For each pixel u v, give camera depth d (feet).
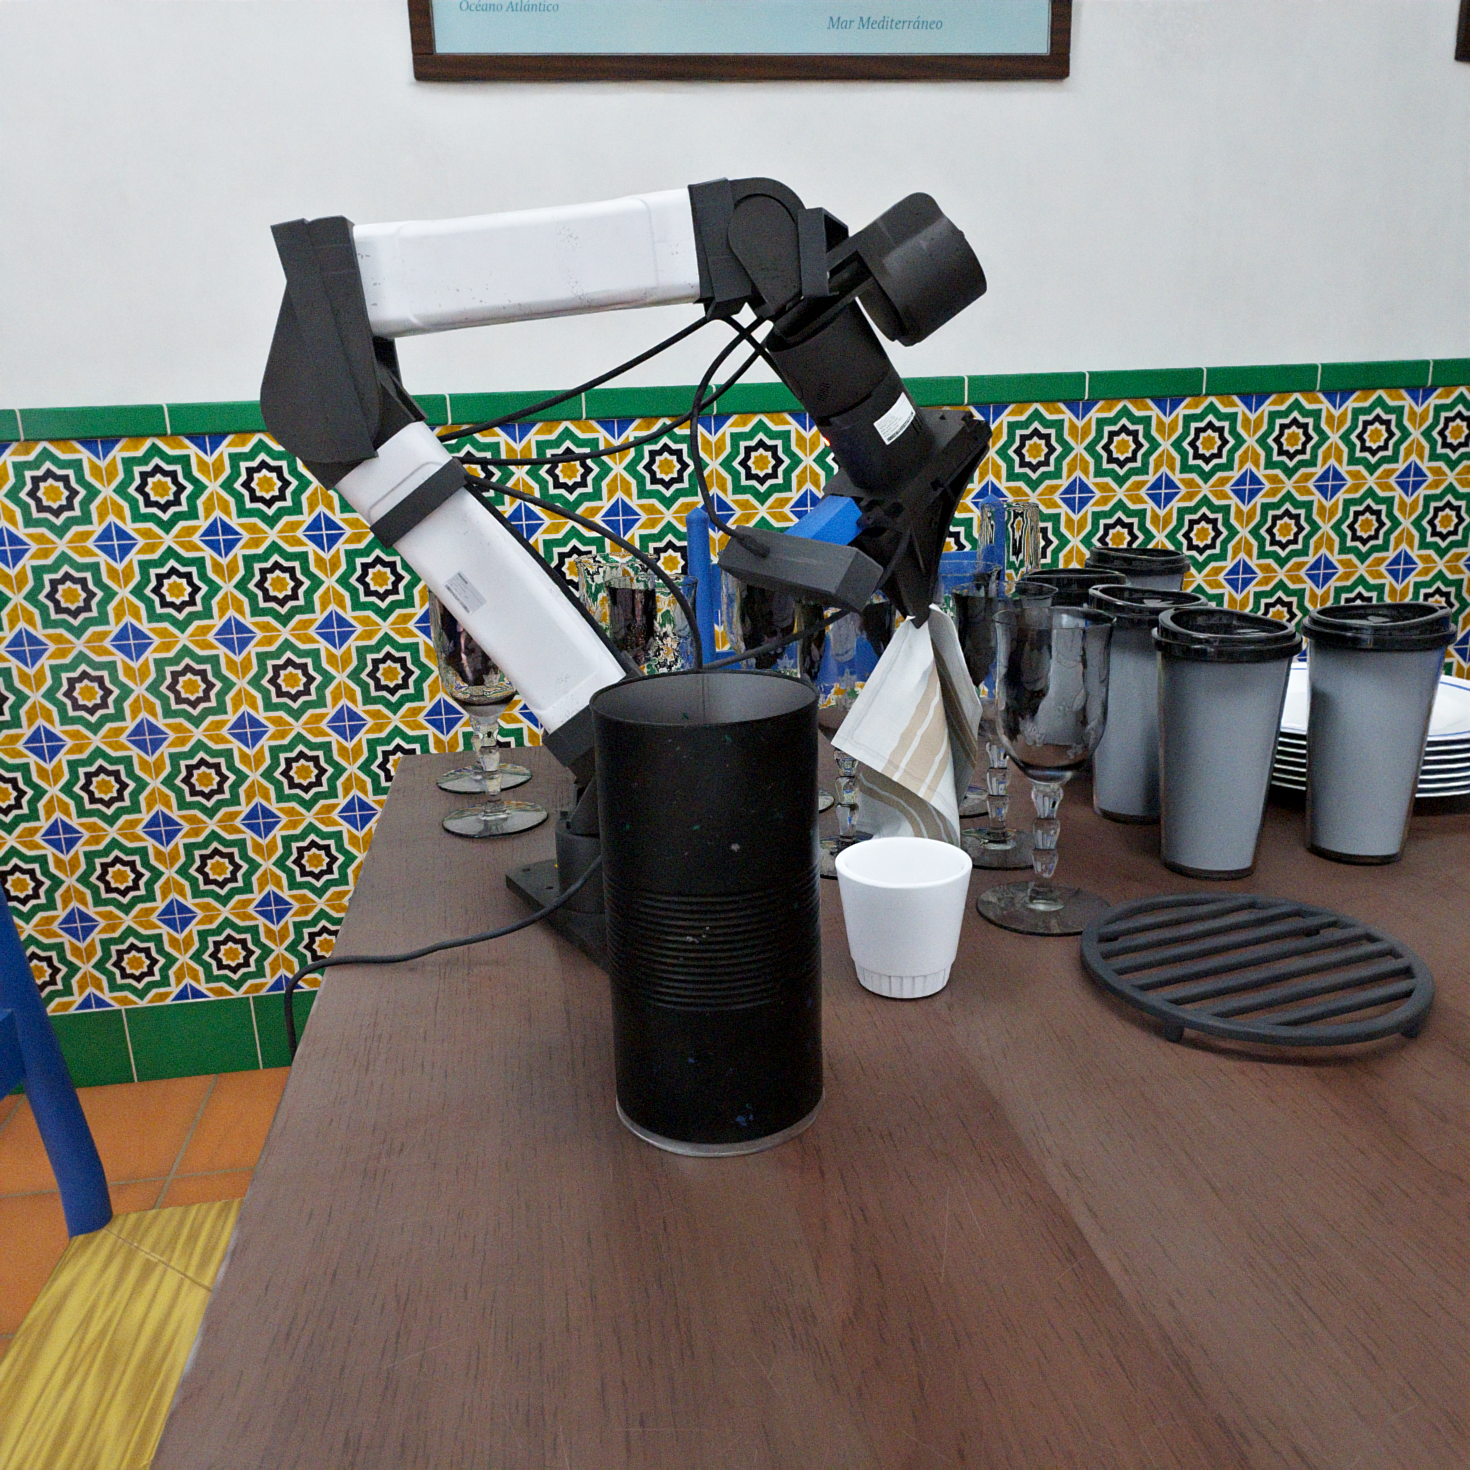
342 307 2.155
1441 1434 1.317
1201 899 2.538
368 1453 1.341
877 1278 1.575
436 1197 1.764
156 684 6.292
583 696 2.419
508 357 6.163
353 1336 1.508
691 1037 1.784
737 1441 1.339
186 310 5.897
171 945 6.655
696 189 2.187
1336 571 7.087
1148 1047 2.088
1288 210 6.543
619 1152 1.852
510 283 2.235
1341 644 2.667
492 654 2.415
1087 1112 1.911
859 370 2.330
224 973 6.739
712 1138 1.825
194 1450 1.352
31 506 5.990
